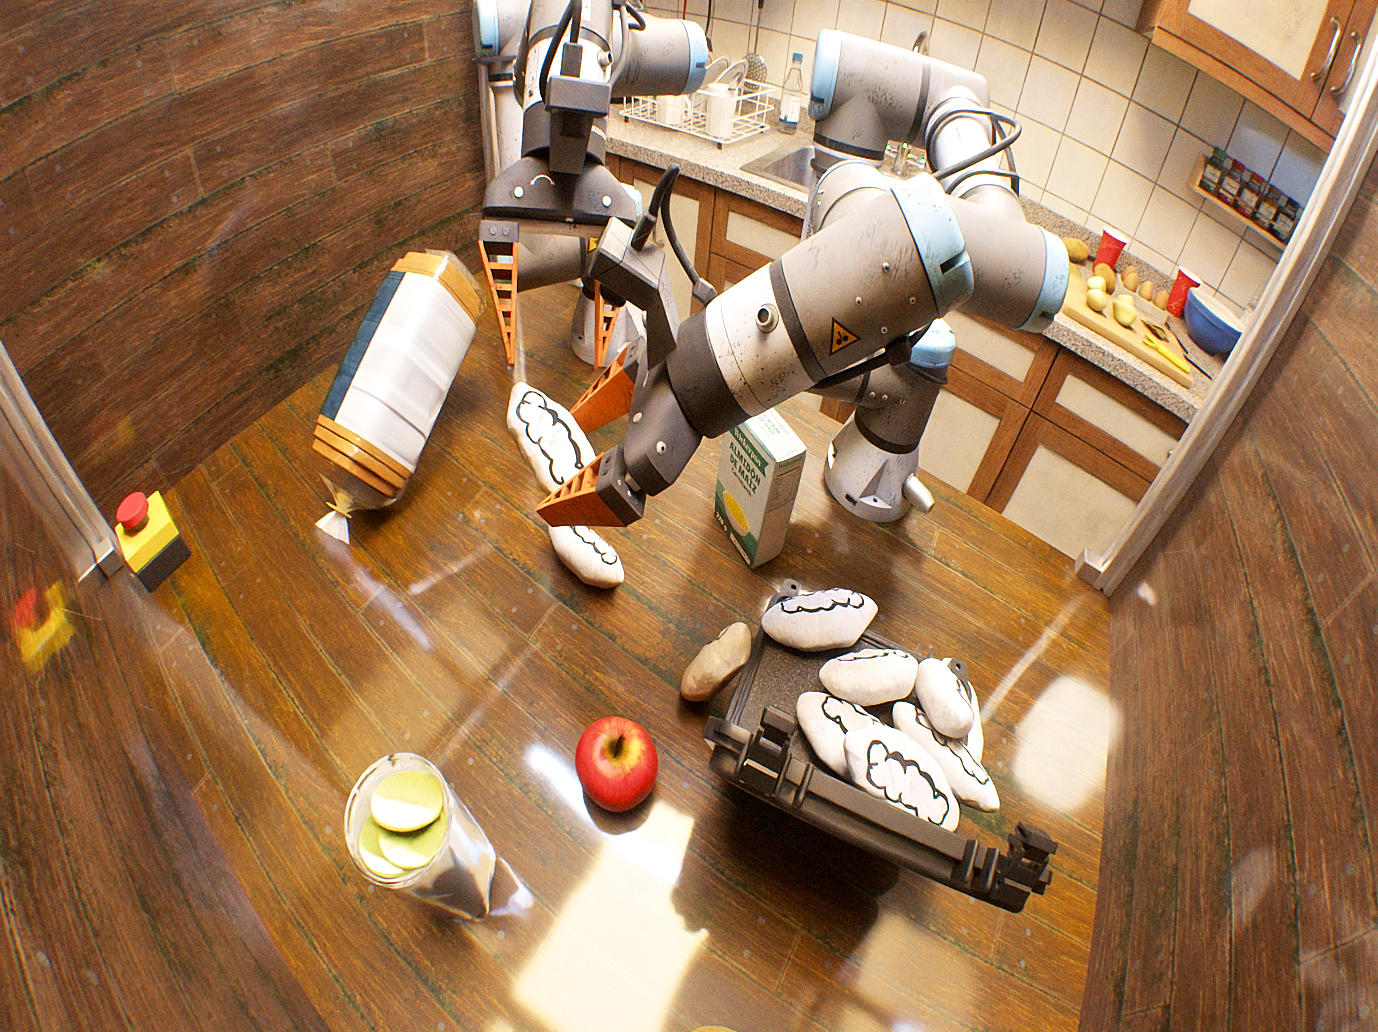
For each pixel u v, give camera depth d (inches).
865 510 25.84
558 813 16.30
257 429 25.03
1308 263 13.13
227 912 10.51
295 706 16.67
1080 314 39.16
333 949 12.28
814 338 10.44
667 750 18.15
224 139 18.38
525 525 23.49
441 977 12.60
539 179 12.92
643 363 13.34
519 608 20.88
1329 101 24.38
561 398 29.19
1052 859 16.40
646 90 17.83
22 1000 2.79
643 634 20.91
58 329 14.06
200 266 19.63
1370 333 9.77
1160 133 42.41
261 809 14.17
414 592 20.57
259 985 9.30
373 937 12.82
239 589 19.05
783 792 10.10
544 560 22.47
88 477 17.03
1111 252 46.99
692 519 24.89
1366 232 10.24
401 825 10.16
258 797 14.38
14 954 3.09
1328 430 11.23
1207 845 11.24
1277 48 25.58
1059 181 51.29
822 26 56.67
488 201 12.63
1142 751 16.67
